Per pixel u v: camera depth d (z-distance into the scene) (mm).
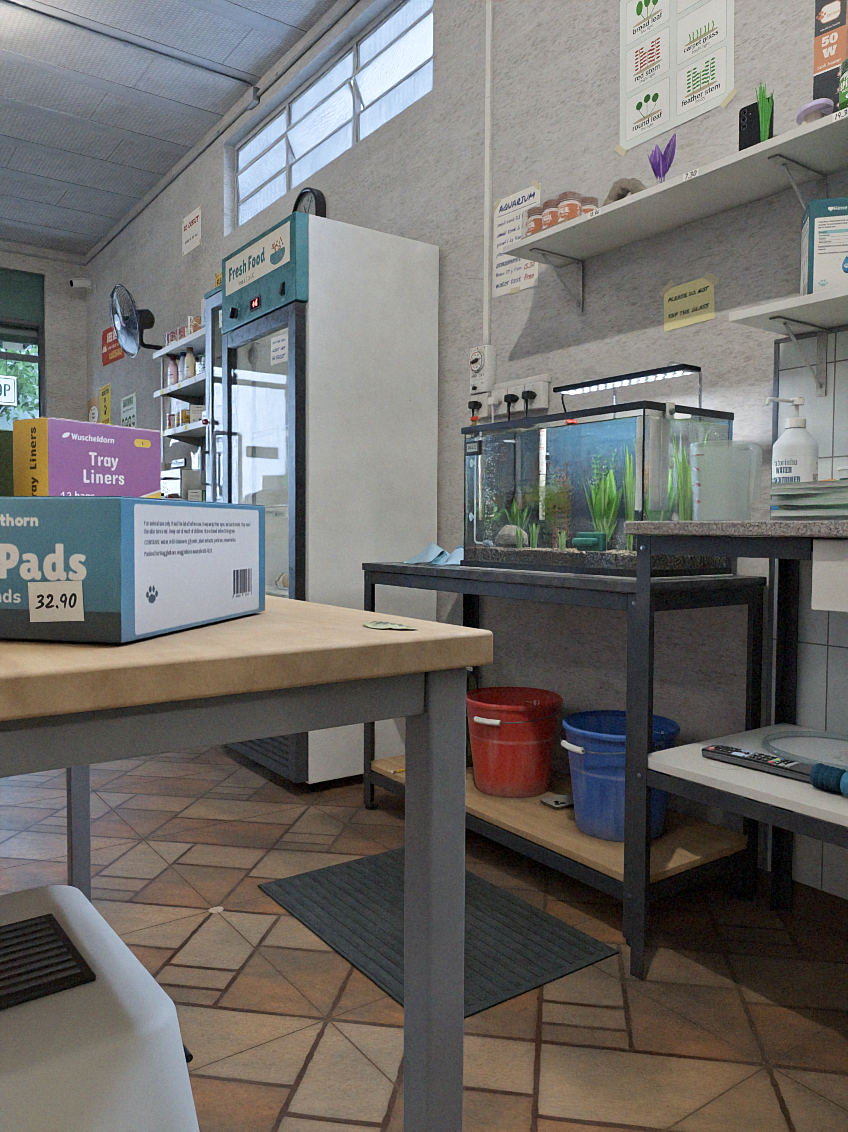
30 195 5464
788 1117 1215
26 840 2266
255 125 4197
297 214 2549
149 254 5404
